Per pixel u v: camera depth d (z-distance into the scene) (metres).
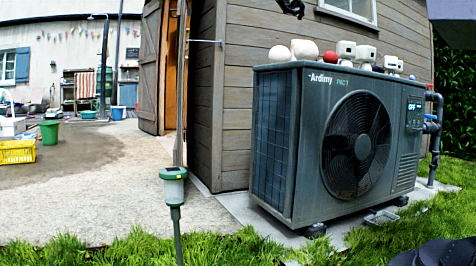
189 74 2.023
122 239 0.954
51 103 7.326
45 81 7.128
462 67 2.510
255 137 1.340
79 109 7.767
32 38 6.668
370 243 1.003
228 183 1.632
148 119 3.637
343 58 1.188
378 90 1.146
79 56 7.501
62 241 0.823
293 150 1.049
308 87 0.976
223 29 1.467
